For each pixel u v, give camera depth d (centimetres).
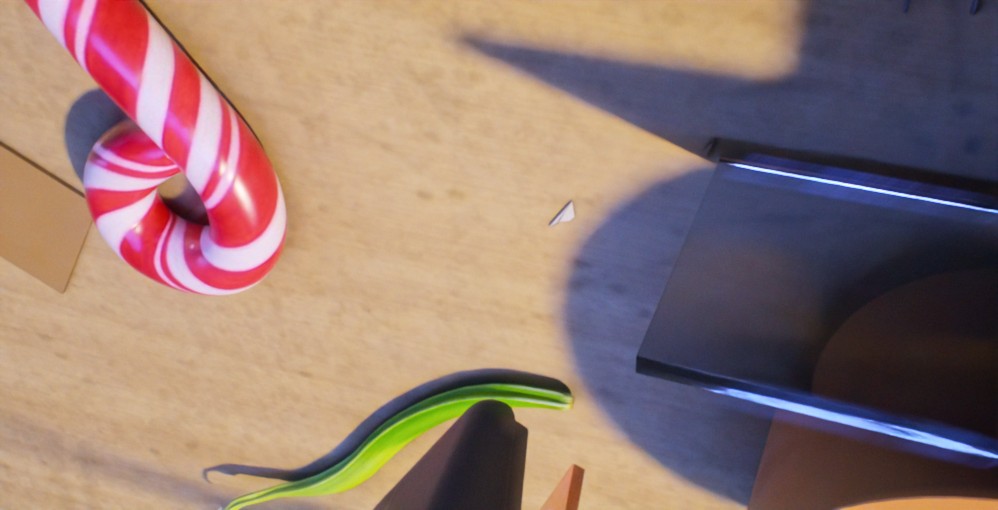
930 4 19.3
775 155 22.1
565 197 24.4
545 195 24.5
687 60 21.4
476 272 26.6
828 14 20.0
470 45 22.7
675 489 29.1
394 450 31.4
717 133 22.2
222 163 25.0
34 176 29.2
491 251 26.0
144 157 25.7
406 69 23.6
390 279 27.7
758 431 26.9
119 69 23.9
